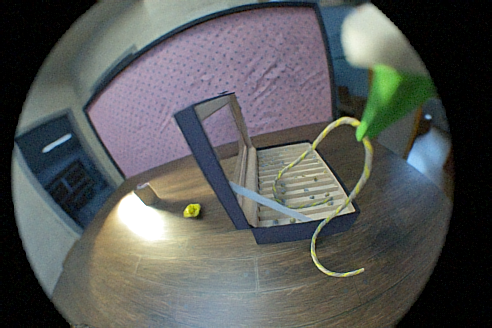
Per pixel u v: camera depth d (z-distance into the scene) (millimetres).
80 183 3959
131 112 690
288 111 711
